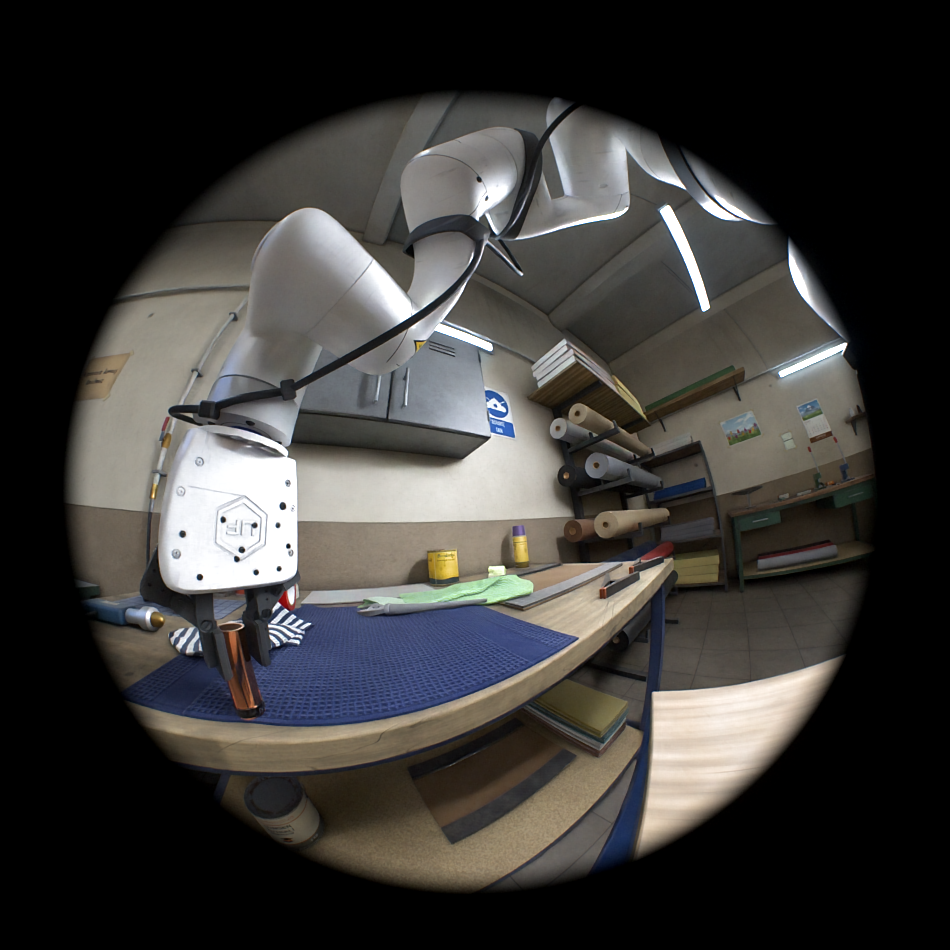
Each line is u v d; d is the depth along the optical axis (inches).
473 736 21.65
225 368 3.23
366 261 3.26
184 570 2.21
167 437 13.51
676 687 24.22
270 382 4.04
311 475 26.94
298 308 3.13
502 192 3.56
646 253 43.20
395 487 33.23
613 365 123.17
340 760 2.91
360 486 30.44
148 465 11.98
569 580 20.87
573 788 9.90
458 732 4.88
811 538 28.04
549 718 21.62
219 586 2.94
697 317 66.90
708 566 61.61
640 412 69.00
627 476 46.23
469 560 36.56
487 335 57.06
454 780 13.26
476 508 39.87
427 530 34.20
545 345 76.31
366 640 10.31
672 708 3.41
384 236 43.43
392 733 4.00
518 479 47.16
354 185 24.82
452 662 8.22
